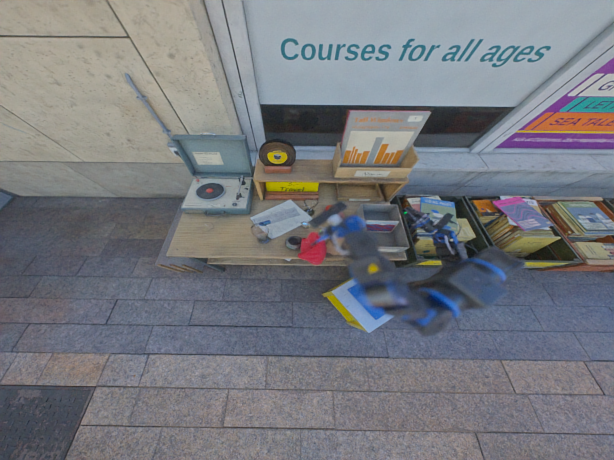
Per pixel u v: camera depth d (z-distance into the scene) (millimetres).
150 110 1137
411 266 1319
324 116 1991
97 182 1888
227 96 1179
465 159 1645
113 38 844
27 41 857
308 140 1777
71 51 890
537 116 1393
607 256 1162
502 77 1157
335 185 1286
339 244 1018
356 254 444
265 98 1297
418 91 1240
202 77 986
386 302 388
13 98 1103
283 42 1015
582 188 1855
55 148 1467
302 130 1859
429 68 1118
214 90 1046
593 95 1249
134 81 1008
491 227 1379
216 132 1307
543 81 1175
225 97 1146
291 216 1163
